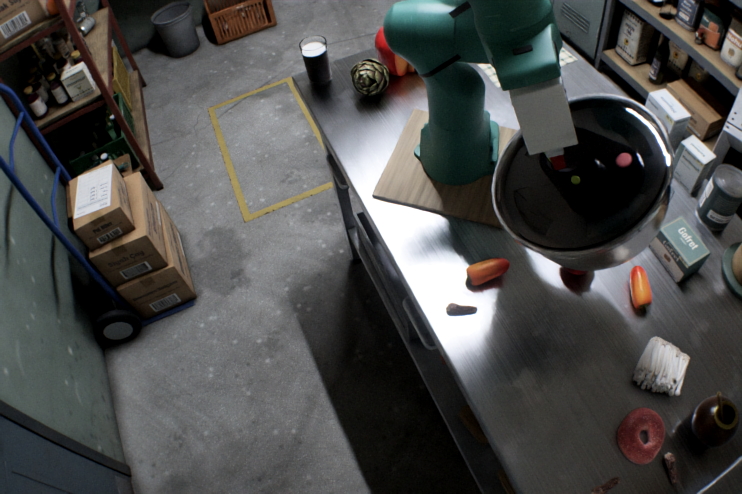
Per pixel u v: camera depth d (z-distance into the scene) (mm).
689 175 1005
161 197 2415
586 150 666
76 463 1339
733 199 881
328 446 1696
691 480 707
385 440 1690
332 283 2052
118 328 1892
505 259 944
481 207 1051
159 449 1728
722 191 888
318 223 2224
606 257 630
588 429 789
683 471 719
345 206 1789
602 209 605
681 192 1033
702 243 883
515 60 489
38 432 1204
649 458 728
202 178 2452
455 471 1606
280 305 2020
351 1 3241
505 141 1148
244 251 2182
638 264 949
